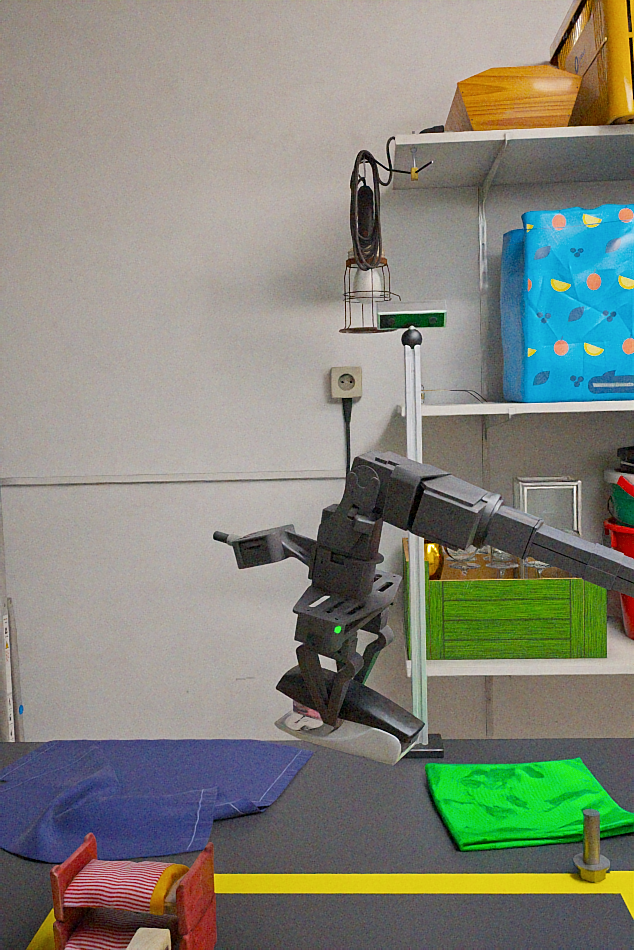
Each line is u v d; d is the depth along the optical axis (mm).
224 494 2197
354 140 2111
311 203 2129
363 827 1033
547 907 862
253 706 2235
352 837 1010
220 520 2203
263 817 1064
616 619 2117
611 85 1637
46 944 825
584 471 2139
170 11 2114
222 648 2229
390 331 1929
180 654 2236
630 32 1605
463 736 2209
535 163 1891
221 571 2213
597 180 2063
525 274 1748
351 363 2153
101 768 1176
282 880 924
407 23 2083
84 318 2184
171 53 2121
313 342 2155
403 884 909
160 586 2226
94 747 1253
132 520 2217
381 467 736
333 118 2110
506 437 2144
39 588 2245
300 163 2123
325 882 917
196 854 982
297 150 2121
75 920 796
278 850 986
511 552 705
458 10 2073
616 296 1709
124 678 2250
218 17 2108
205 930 787
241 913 867
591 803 1052
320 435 2171
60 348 2194
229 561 2210
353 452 2170
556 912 853
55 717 2270
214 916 810
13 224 2177
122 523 2219
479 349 2132
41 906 889
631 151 1815
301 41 2101
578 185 2088
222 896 898
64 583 2240
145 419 2195
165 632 2234
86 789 1103
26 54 2142
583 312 1720
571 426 2133
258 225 2141
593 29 1694
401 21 2083
